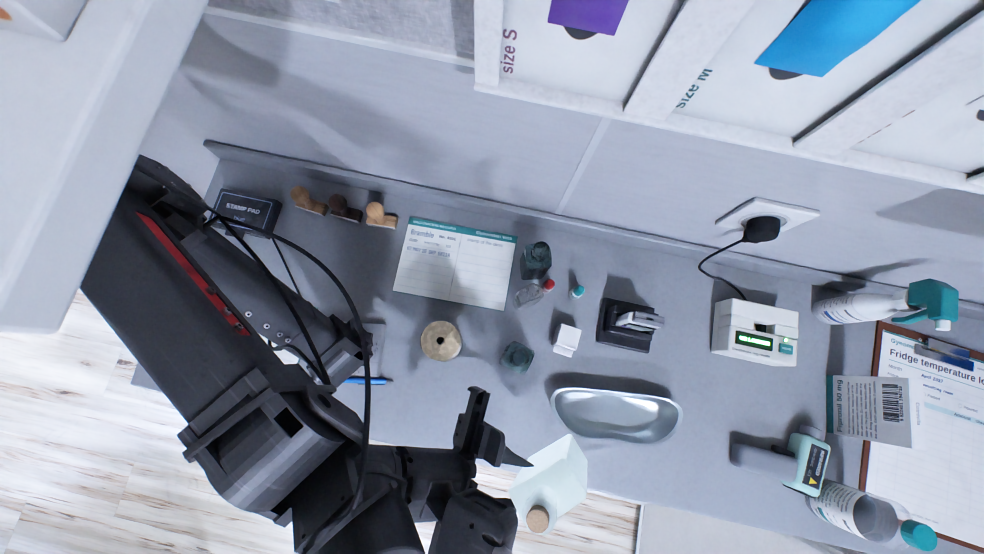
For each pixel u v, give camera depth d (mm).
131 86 113
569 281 673
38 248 99
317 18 360
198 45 428
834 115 249
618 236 657
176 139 697
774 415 633
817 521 601
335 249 676
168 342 239
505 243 680
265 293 404
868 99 230
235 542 1373
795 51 210
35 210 98
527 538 1396
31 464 1411
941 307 491
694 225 588
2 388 1463
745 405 636
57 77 106
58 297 106
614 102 287
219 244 366
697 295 673
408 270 666
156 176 300
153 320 241
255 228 355
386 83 422
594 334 654
